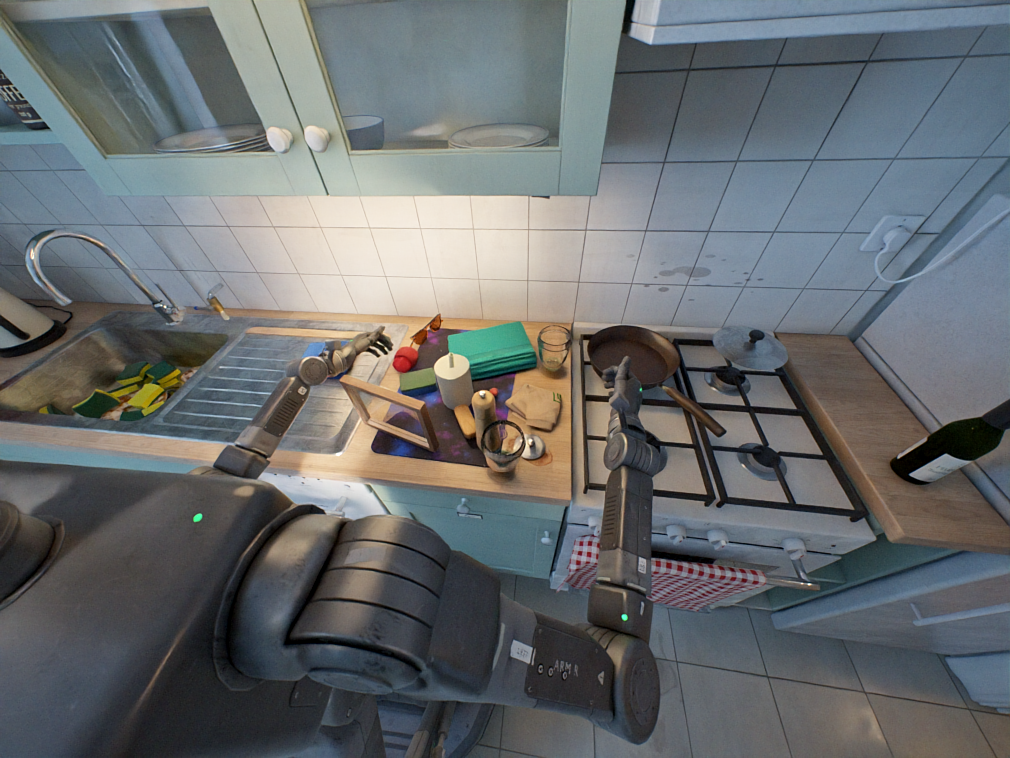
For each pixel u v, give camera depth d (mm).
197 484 251
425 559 253
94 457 986
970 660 1115
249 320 1194
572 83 452
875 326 926
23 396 1047
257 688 247
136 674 178
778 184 751
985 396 686
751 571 751
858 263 850
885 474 709
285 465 792
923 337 806
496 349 949
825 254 845
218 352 1082
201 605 205
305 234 995
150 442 855
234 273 1136
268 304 1218
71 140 595
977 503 661
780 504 678
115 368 1261
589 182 535
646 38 329
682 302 994
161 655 186
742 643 1236
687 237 859
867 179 724
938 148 673
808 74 622
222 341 1177
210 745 212
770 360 818
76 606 199
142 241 1091
